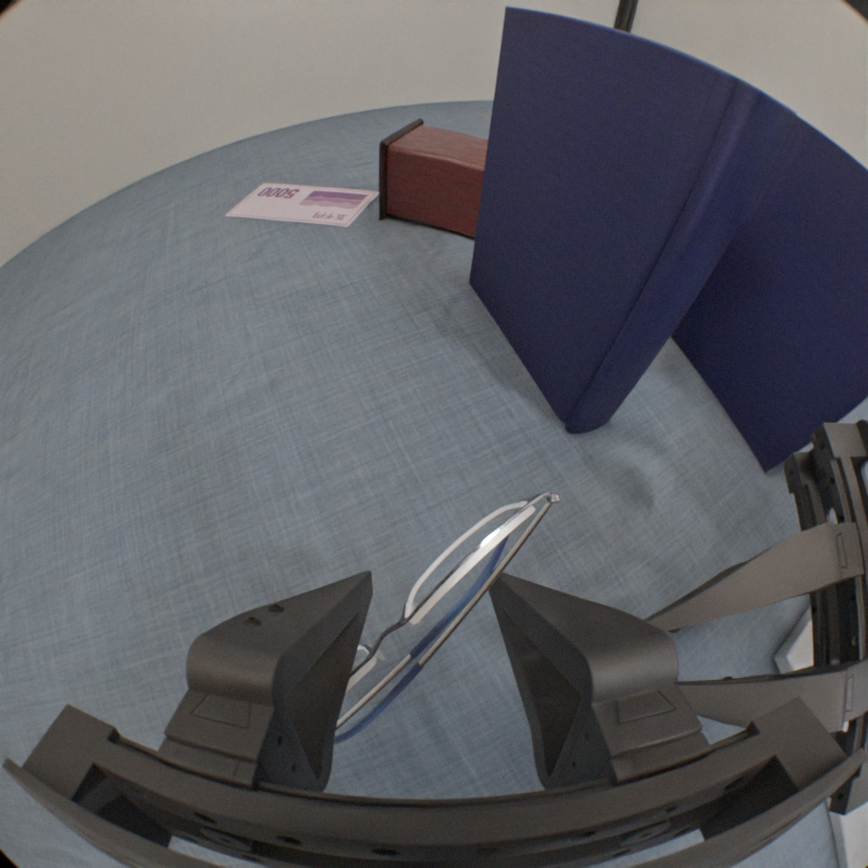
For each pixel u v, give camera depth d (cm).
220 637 6.5
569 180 15.5
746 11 25.8
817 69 23.2
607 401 21.1
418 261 31.7
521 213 20.1
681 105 8.5
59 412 22.8
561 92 12.9
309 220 34.5
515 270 23.2
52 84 20.5
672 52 7.4
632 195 12.6
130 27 21.8
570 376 21.7
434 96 56.7
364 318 28.1
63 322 27.8
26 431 21.7
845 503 9.2
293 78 43.6
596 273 16.6
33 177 29.7
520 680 9.9
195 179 41.4
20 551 17.0
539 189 17.7
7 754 8.7
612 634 7.0
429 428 23.9
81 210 40.5
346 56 43.9
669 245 12.2
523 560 20.3
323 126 49.9
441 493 22.0
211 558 19.2
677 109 8.8
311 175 40.0
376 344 26.9
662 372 27.4
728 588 9.3
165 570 18.5
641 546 20.8
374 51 44.9
